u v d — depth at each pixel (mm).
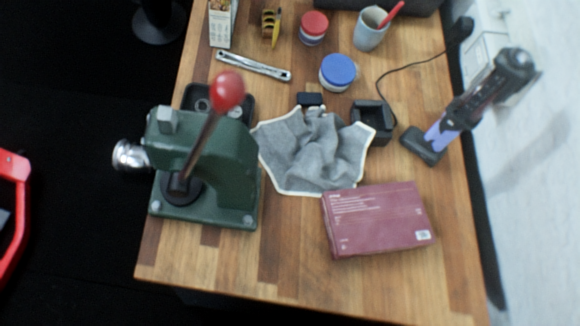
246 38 1081
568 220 676
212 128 453
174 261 813
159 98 1963
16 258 1570
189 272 803
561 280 687
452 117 769
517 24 813
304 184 886
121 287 1567
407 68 1035
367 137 882
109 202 1724
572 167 673
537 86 779
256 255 818
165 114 598
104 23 2186
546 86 748
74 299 1546
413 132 919
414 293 785
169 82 2006
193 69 1033
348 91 1002
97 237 1655
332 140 894
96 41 2128
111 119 1913
